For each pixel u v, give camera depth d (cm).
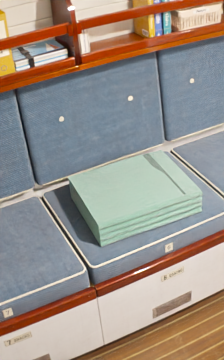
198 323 198.7
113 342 193.9
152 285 181.8
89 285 173.2
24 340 165.5
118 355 188.9
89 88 196.1
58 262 169.8
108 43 191.5
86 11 187.3
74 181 190.9
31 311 161.7
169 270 182.0
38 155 197.5
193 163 212.4
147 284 180.1
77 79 192.4
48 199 199.7
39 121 192.1
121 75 200.1
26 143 197.3
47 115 192.7
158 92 211.2
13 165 194.3
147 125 214.9
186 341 191.8
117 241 176.4
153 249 175.8
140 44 182.2
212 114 228.5
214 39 213.1
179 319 201.4
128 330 189.4
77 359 188.6
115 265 170.8
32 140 194.0
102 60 178.4
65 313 167.8
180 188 182.0
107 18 171.7
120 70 199.1
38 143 195.5
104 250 173.2
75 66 174.8
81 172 209.6
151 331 197.5
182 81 214.2
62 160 203.2
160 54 204.8
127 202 177.9
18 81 167.6
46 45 180.0
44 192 204.1
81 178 192.1
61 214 191.1
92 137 205.3
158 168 193.4
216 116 230.0
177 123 221.6
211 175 204.4
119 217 171.5
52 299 165.1
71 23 165.9
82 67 176.2
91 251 173.2
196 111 223.7
